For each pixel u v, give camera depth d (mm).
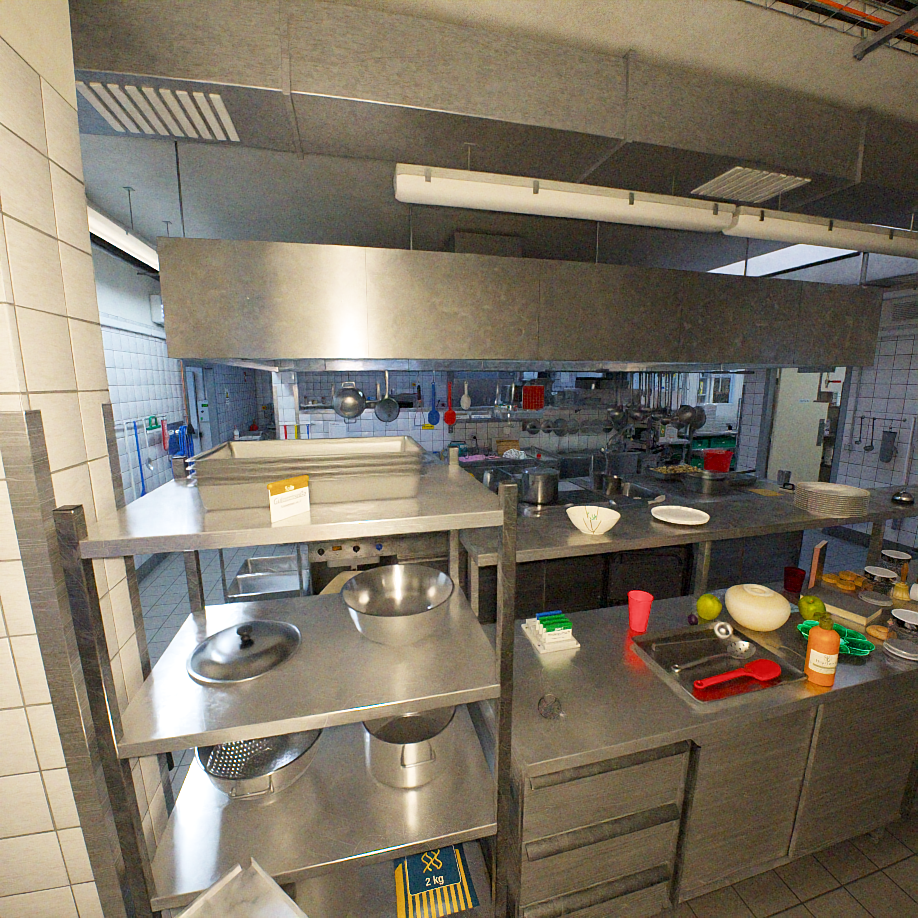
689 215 1934
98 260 3525
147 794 1091
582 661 1484
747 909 1478
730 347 2943
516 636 1635
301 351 2311
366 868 1415
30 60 768
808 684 1346
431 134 1642
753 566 3510
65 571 784
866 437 4776
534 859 1128
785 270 4860
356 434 5536
